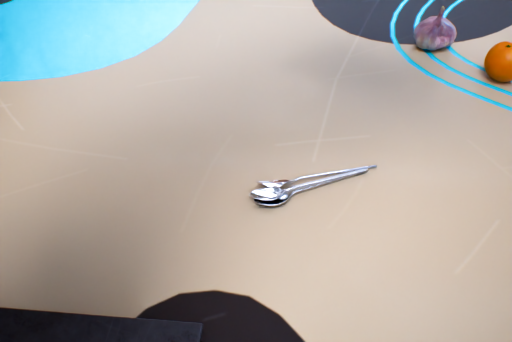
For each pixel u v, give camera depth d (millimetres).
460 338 533
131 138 751
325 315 554
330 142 735
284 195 666
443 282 577
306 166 704
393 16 959
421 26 867
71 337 491
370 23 944
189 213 654
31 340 490
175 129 762
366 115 772
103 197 675
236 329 546
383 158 711
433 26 857
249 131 755
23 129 770
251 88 823
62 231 639
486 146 721
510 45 791
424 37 860
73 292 581
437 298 564
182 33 938
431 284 576
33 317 506
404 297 566
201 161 716
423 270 589
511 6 972
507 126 748
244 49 898
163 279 589
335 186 678
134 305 568
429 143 728
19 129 771
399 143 730
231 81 837
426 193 666
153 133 757
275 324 548
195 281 586
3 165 720
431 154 713
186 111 789
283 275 589
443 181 679
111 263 606
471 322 544
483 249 606
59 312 509
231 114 781
